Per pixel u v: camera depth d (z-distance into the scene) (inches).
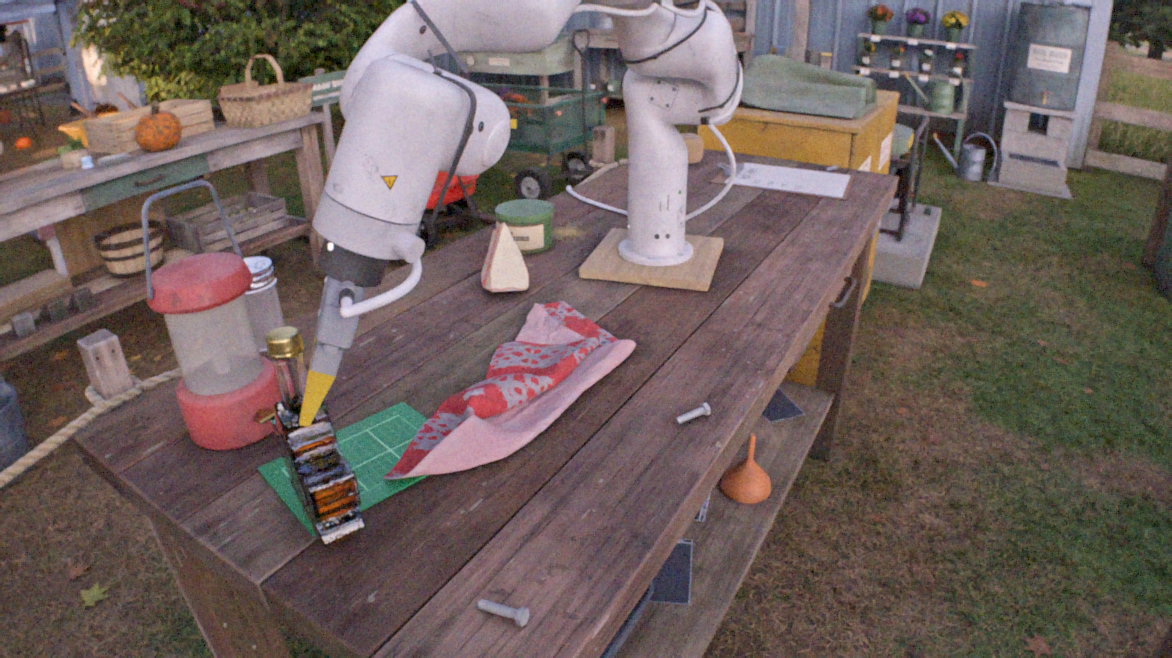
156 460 26.67
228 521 23.64
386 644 19.22
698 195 60.16
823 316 51.59
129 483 25.26
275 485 25.42
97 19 187.72
